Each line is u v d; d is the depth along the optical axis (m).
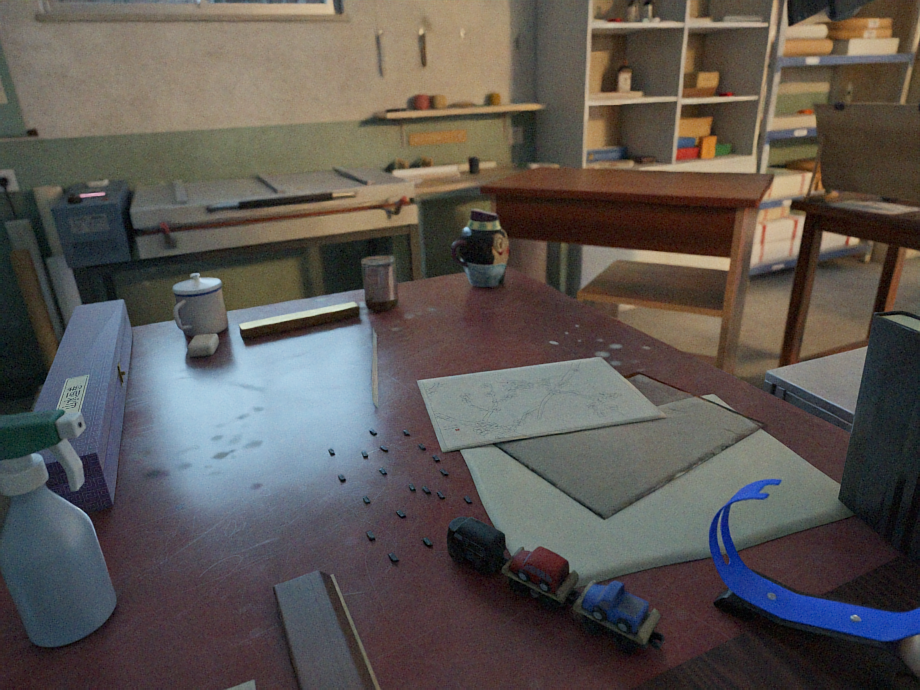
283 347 1.150
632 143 3.556
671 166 3.275
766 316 3.374
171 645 0.536
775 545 0.620
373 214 2.439
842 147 2.041
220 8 2.677
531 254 2.682
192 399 0.968
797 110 4.154
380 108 3.024
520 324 1.212
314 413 0.911
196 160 2.768
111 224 2.077
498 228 1.404
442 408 0.909
